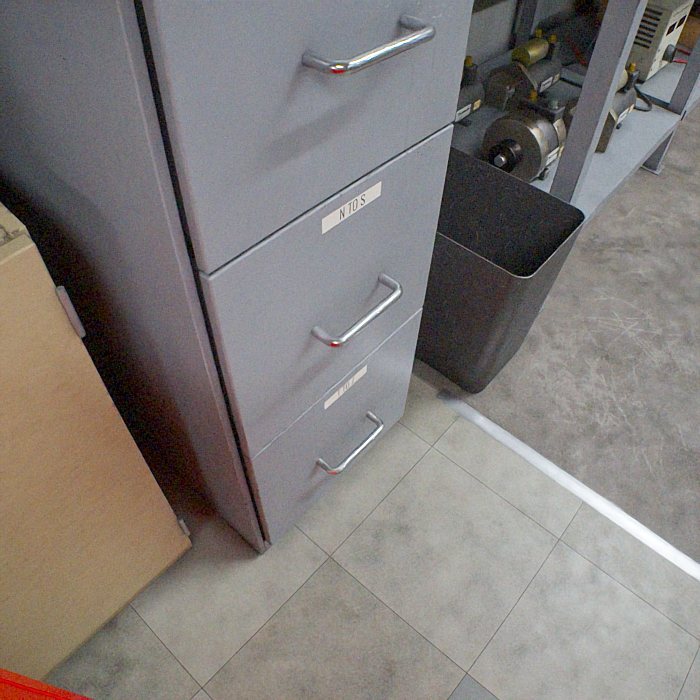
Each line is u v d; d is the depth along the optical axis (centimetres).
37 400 50.8
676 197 174.3
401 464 110.6
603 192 135.3
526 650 88.3
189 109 35.4
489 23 176.0
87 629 80.3
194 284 47.7
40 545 61.8
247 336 55.0
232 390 58.5
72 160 48.8
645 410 120.1
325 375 73.6
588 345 131.7
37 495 57.2
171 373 66.4
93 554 71.3
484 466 110.7
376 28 44.7
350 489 106.9
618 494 107.0
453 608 92.8
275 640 88.7
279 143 43.8
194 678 84.1
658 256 154.4
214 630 89.2
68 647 78.7
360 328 64.7
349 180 54.0
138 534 77.7
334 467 87.7
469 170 115.7
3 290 42.2
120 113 36.8
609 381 125.1
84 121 41.9
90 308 78.1
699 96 176.9
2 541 56.4
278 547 99.1
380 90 49.9
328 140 48.2
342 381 79.0
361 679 85.2
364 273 66.8
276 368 62.8
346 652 87.8
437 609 92.7
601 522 103.2
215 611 91.2
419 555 98.9
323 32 40.5
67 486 60.4
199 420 70.1
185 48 32.6
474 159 113.4
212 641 88.0
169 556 88.7
